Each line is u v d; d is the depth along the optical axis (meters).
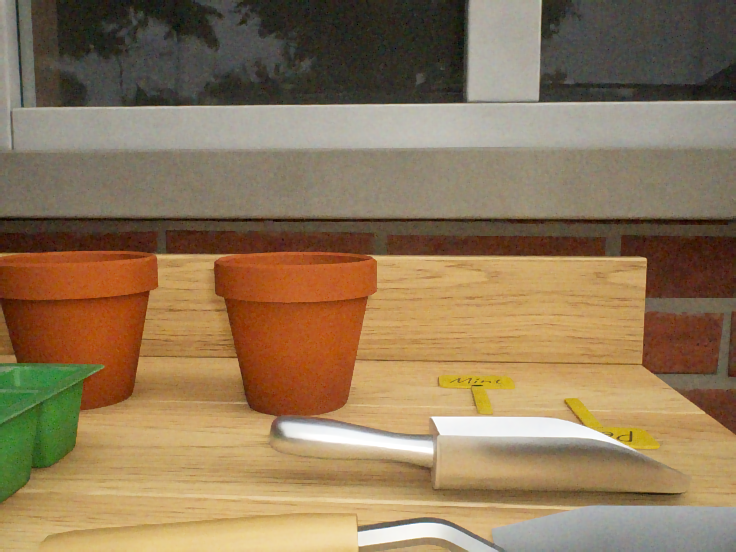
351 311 0.498
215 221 0.713
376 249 0.704
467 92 0.752
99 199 0.664
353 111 0.760
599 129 0.744
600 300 0.651
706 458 0.420
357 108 0.760
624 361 0.656
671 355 0.693
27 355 0.505
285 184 0.649
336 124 0.763
